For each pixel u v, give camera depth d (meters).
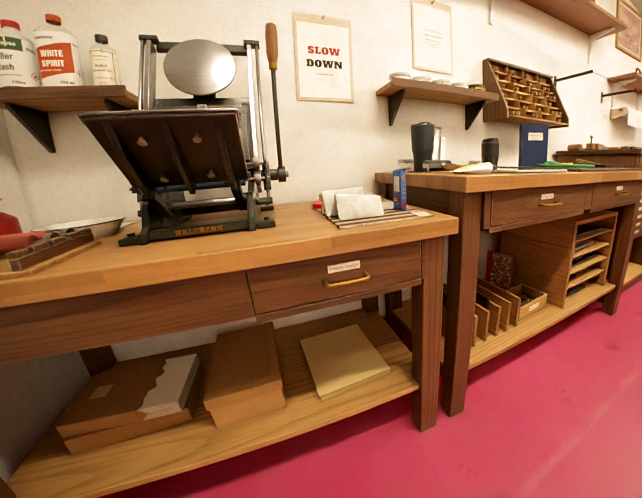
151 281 0.376
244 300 0.466
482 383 0.995
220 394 0.591
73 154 0.684
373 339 0.994
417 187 0.884
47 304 0.326
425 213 0.658
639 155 1.243
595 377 0.952
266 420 0.637
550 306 1.178
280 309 0.504
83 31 0.628
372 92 1.078
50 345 0.335
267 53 0.623
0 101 0.492
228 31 0.804
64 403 0.654
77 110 0.659
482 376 1.032
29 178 0.641
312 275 0.514
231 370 0.673
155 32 0.713
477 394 0.943
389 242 0.556
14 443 0.479
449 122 1.275
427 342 0.711
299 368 0.838
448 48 1.180
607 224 1.273
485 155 1.162
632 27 1.894
